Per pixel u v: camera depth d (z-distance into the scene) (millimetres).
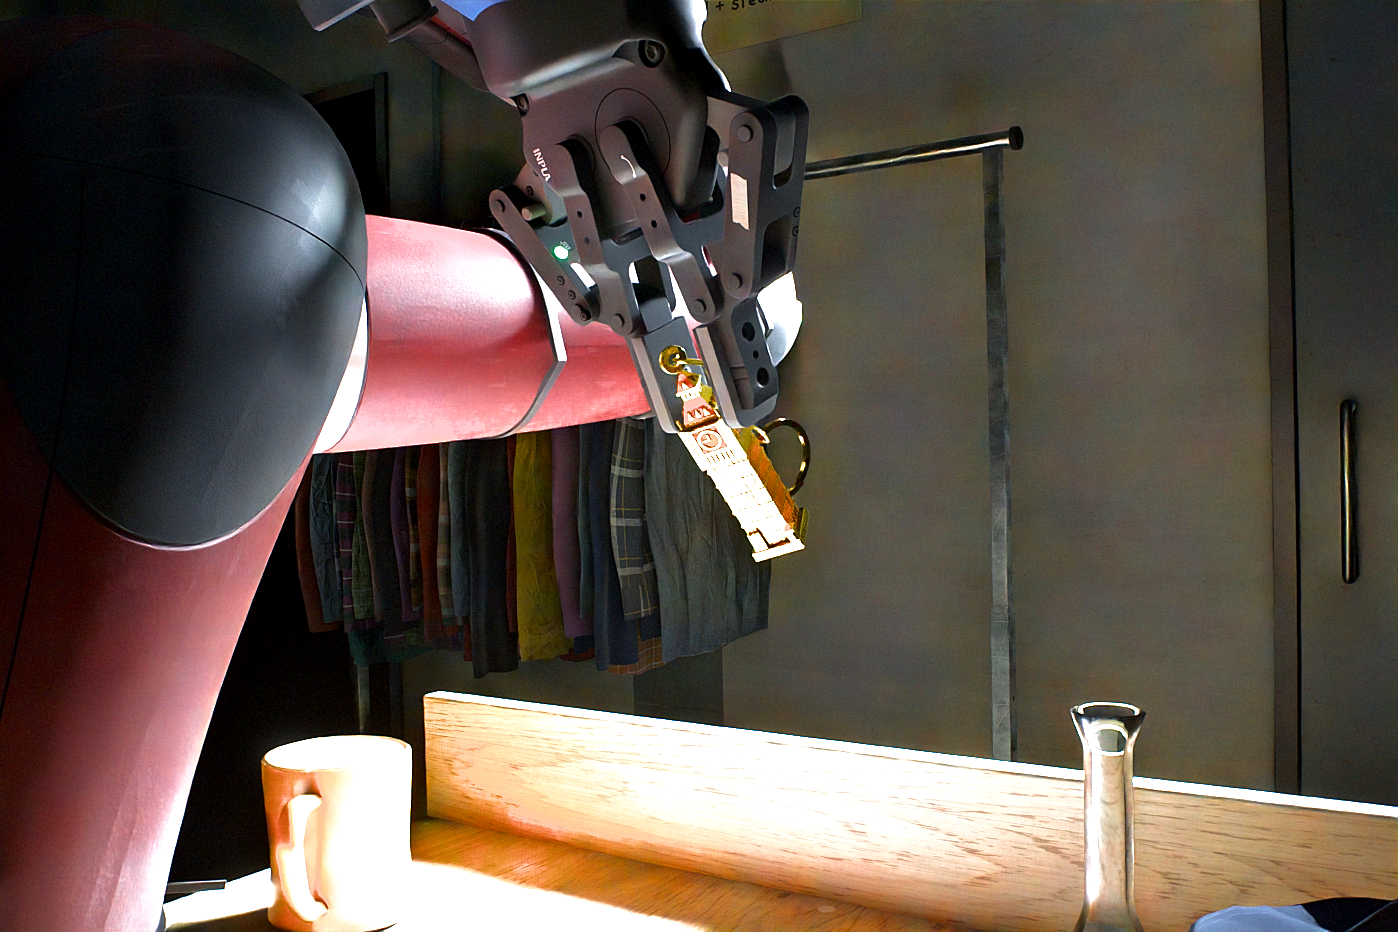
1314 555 1898
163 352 231
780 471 2447
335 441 524
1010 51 2162
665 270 435
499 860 808
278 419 256
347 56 3129
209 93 266
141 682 230
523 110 420
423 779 3038
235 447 244
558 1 359
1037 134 2139
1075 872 643
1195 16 1986
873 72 2311
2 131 240
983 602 2217
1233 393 1971
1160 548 2041
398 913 694
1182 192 2006
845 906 712
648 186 387
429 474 2151
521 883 763
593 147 403
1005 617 1797
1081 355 2107
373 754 747
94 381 222
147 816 241
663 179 390
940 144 1836
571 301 440
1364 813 566
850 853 717
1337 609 1882
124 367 226
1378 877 562
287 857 634
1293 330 1913
